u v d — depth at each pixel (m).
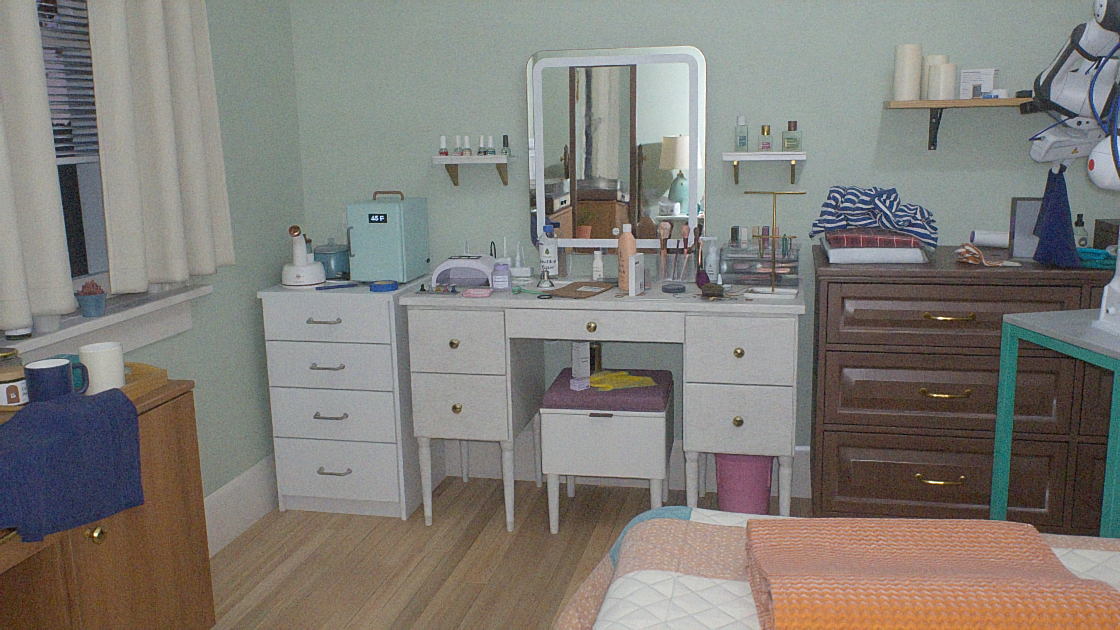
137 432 1.921
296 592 2.724
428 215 3.413
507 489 3.056
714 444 2.854
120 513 1.888
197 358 2.885
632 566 1.540
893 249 2.712
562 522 3.149
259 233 3.210
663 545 1.591
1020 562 1.371
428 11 3.273
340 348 3.097
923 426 2.709
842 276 2.673
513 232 3.359
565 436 2.977
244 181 3.115
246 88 3.114
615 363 3.372
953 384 2.671
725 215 3.194
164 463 2.019
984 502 2.721
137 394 1.987
